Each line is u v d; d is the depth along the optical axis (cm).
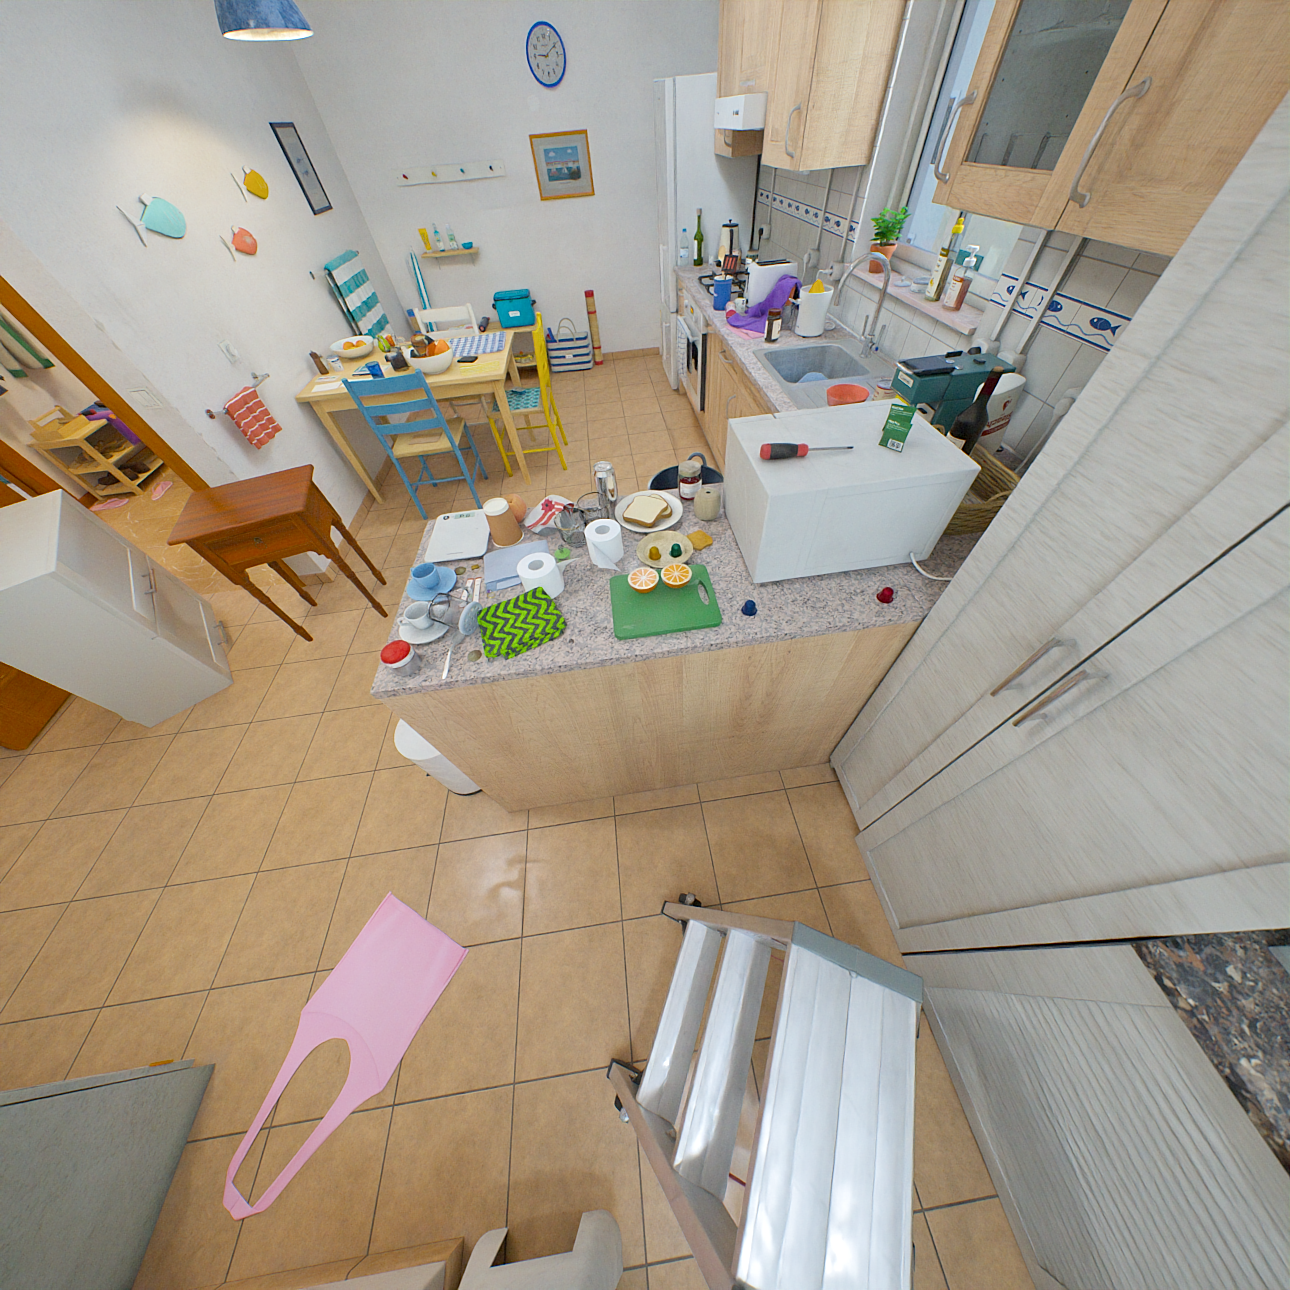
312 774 175.6
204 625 221.8
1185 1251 60.4
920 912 115.1
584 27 293.3
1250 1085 49.1
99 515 315.0
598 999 125.5
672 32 299.6
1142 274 96.2
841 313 214.8
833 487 83.2
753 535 96.5
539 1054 118.8
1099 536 58.9
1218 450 46.1
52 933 144.8
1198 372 46.8
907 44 154.5
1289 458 40.9
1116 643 57.9
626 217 369.4
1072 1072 75.0
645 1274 95.3
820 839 148.9
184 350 181.6
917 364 118.9
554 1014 124.0
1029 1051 84.0
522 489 302.9
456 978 130.6
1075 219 79.5
